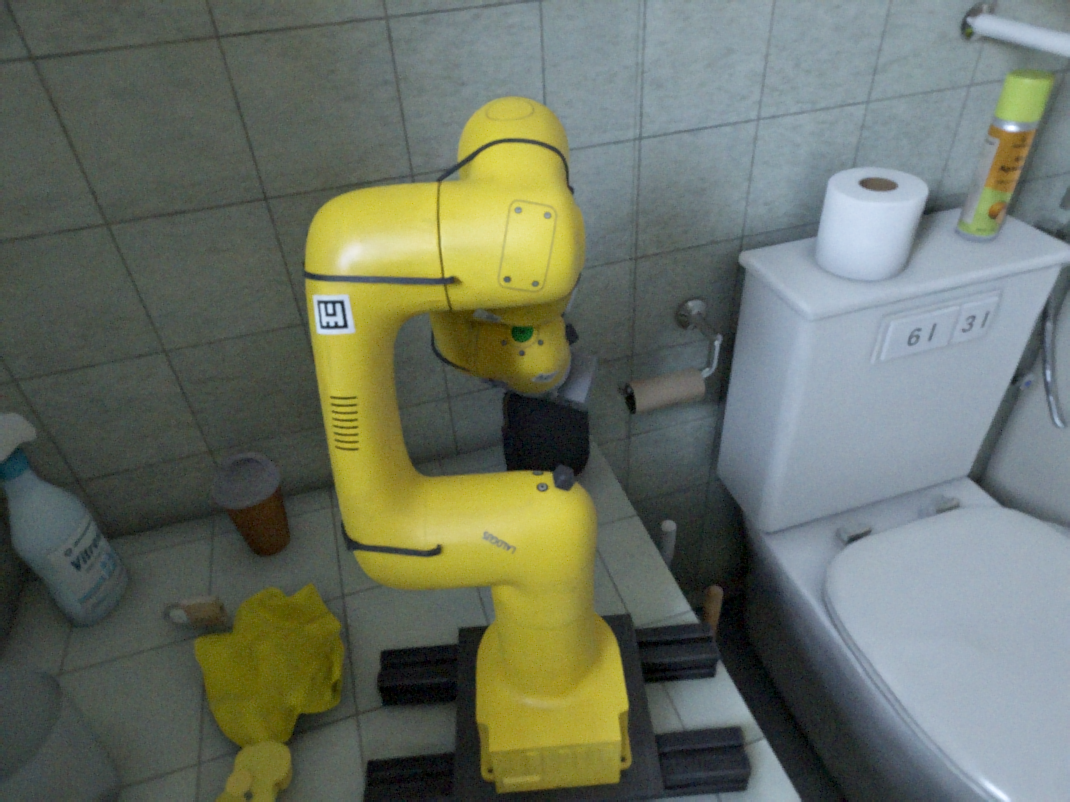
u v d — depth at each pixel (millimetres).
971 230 924
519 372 663
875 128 904
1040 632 873
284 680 737
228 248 750
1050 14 883
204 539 911
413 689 707
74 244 703
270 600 788
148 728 719
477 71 721
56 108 634
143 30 620
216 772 682
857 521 1088
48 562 752
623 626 730
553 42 727
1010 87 825
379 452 466
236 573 866
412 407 942
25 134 638
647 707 662
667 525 1129
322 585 846
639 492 1182
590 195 839
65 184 671
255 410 874
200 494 922
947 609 904
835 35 814
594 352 980
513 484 497
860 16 810
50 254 702
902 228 822
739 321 987
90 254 713
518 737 570
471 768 627
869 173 870
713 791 640
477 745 643
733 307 1007
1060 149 1018
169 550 900
